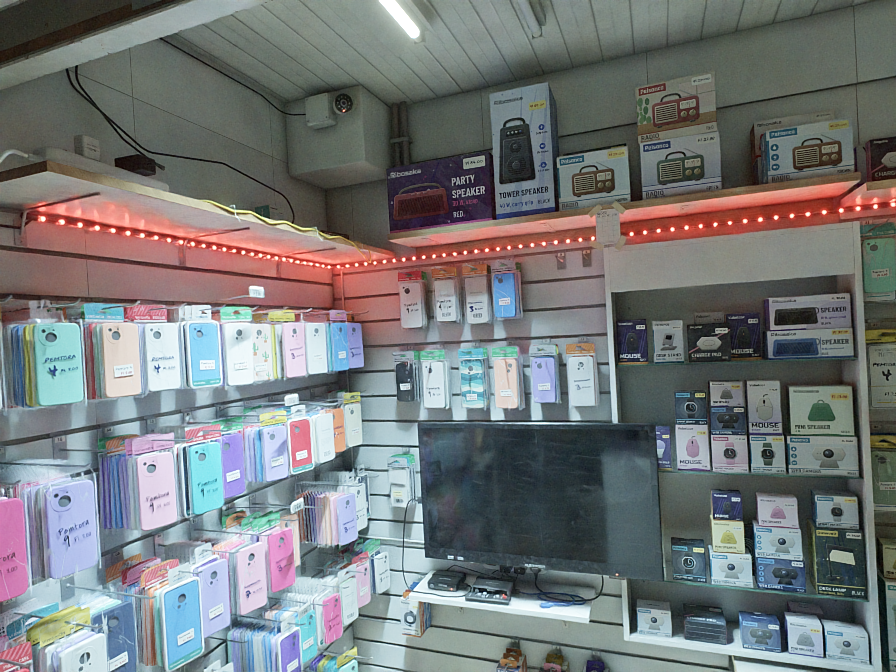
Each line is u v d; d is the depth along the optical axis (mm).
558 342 1981
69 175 989
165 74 1578
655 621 1756
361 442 2098
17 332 1032
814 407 1587
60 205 1177
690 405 1708
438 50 1767
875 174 1475
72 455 1264
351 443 2054
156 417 1492
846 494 1590
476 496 1884
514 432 1830
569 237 1956
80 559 1055
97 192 1098
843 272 1536
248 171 1883
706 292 1814
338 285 2300
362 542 2260
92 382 1135
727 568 1676
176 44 1621
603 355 1927
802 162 1525
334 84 1960
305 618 1735
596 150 1814
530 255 2021
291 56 1752
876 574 1528
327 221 2326
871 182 1458
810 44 1685
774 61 1720
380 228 2238
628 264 1737
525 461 1820
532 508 1816
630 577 1713
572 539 1772
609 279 1759
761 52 1732
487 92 2050
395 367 2137
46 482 1078
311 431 1758
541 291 1998
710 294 1810
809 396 1591
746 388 1663
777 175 1546
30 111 1229
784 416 1745
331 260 2202
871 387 1592
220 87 1779
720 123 1789
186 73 1651
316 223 2246
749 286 1769
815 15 1678
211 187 1722
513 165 1806
